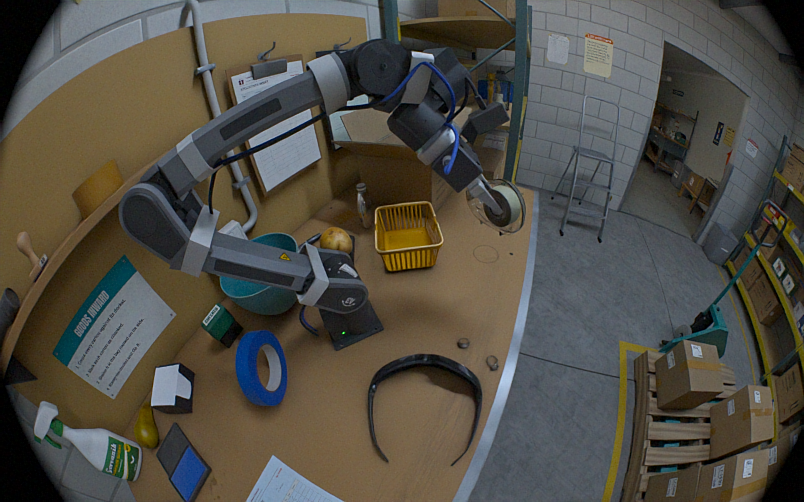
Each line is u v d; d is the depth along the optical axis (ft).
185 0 0.508
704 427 1.300
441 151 0.847
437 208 2.288
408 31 2.637
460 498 0.695
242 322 1.459
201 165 0.516
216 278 1.520
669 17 1.922
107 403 0.489
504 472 2.485
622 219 6.922
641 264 5.243
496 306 1.497
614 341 3.792
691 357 1.902
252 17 0.988
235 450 0.796
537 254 5.909
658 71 3.480
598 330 4.069
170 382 0.883
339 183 2.663
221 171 1.361
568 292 4.915
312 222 2.330
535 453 2.618
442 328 1.412
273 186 1.775
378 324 1.436
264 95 0.521
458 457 0.838
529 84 6.284
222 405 0.986
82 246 0.466
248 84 1.222
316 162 2.151
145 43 0.433
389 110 0.748
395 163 2.022
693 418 1.698
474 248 1.915
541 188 8.520
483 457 0.840
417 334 1.392
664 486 0.897
